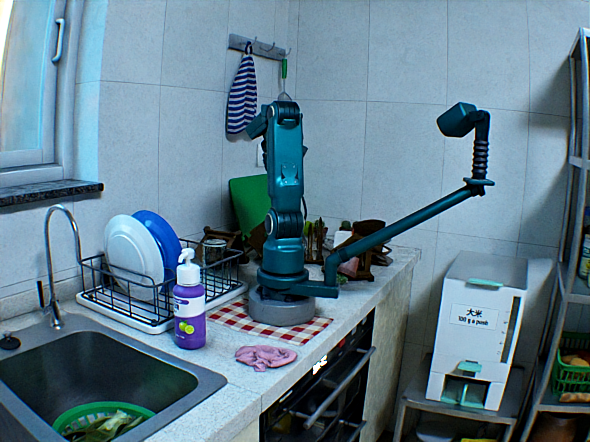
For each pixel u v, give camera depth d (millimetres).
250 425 719
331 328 959
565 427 1176
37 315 884
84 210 1044
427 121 1586
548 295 1448
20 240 878
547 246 1435
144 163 1212
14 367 686
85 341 849
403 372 1746
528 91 1400
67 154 1093
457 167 1558
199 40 1339
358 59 1672
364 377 1279
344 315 1031
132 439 534
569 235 1392
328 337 919
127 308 982
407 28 1568
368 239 930
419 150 1614
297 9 1757
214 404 654
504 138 1466
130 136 1153
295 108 954
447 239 1606
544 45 1343
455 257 1600
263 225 1435
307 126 1807
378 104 1662
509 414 1208
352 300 1126
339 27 1688
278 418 816
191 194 1406
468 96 1504
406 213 1667
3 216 831
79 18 1042
